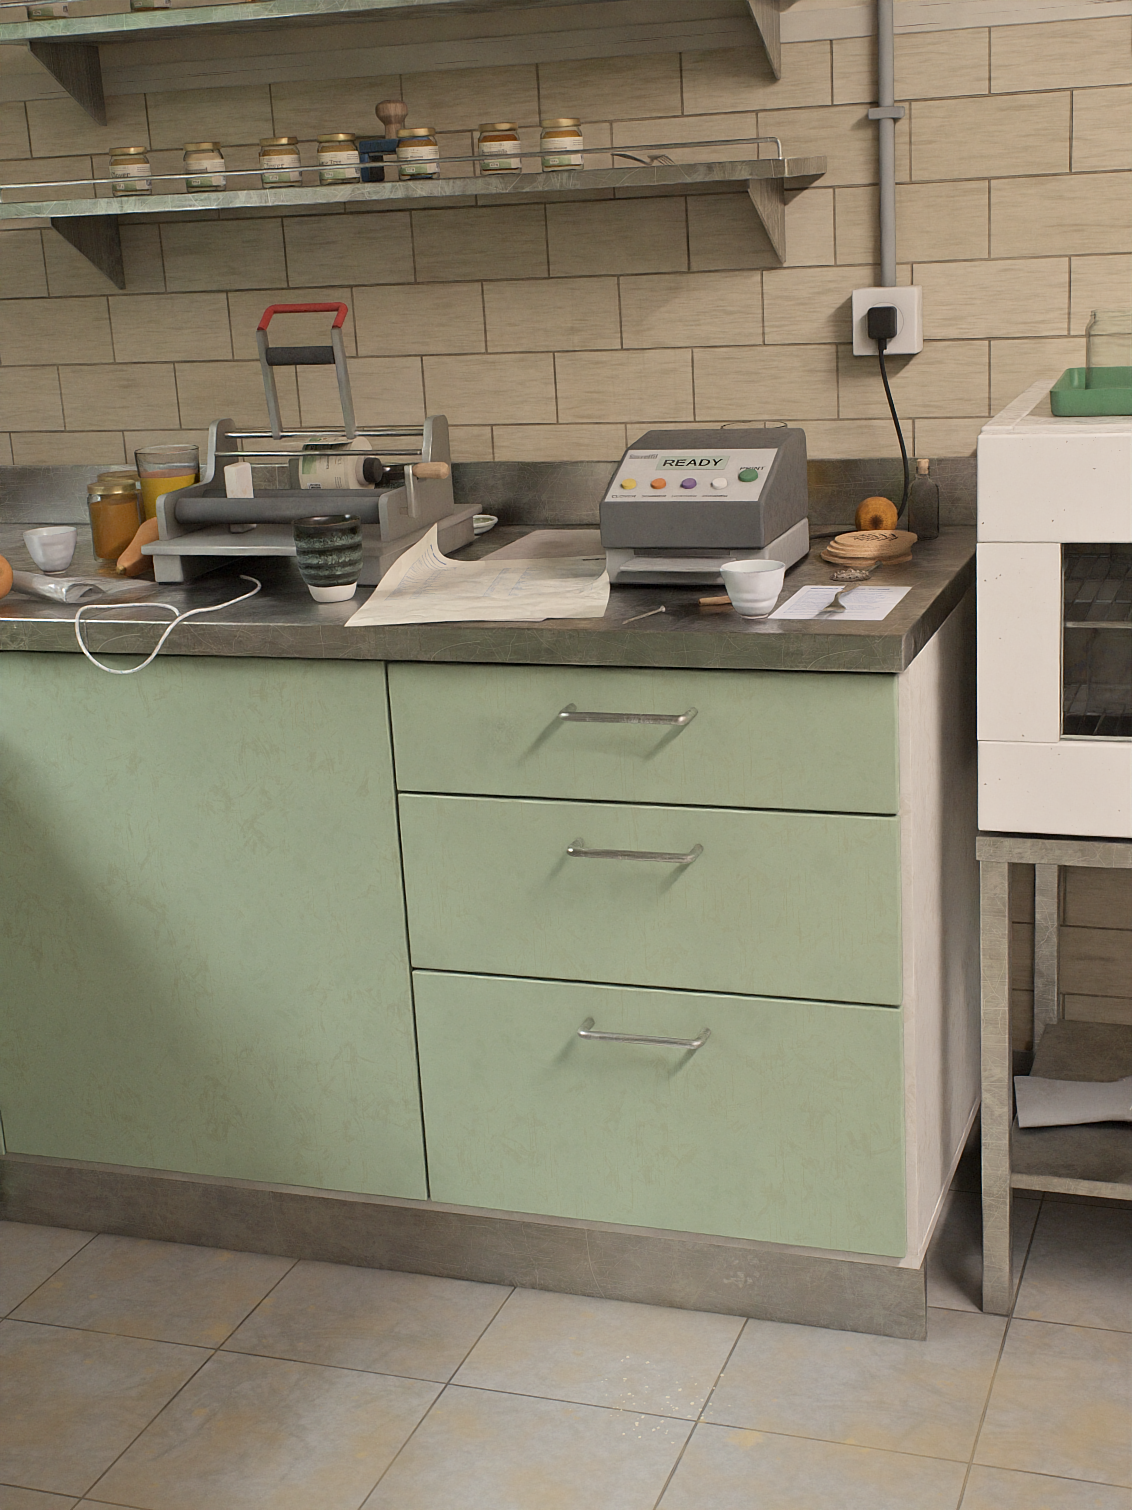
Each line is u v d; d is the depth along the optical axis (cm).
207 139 300.7
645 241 283.5
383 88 289.9
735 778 229.3
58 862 262.8
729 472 246.5
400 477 289.1
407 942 249.6
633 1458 227.2
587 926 240.4
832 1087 235.5
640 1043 237.5
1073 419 228.2
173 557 266.7
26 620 252.8
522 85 283.3
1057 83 260.8
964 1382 237.6
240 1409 240.6
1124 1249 263.9
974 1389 236.1
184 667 248.9
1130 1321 247.9
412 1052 253.0
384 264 296.9
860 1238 239.5
